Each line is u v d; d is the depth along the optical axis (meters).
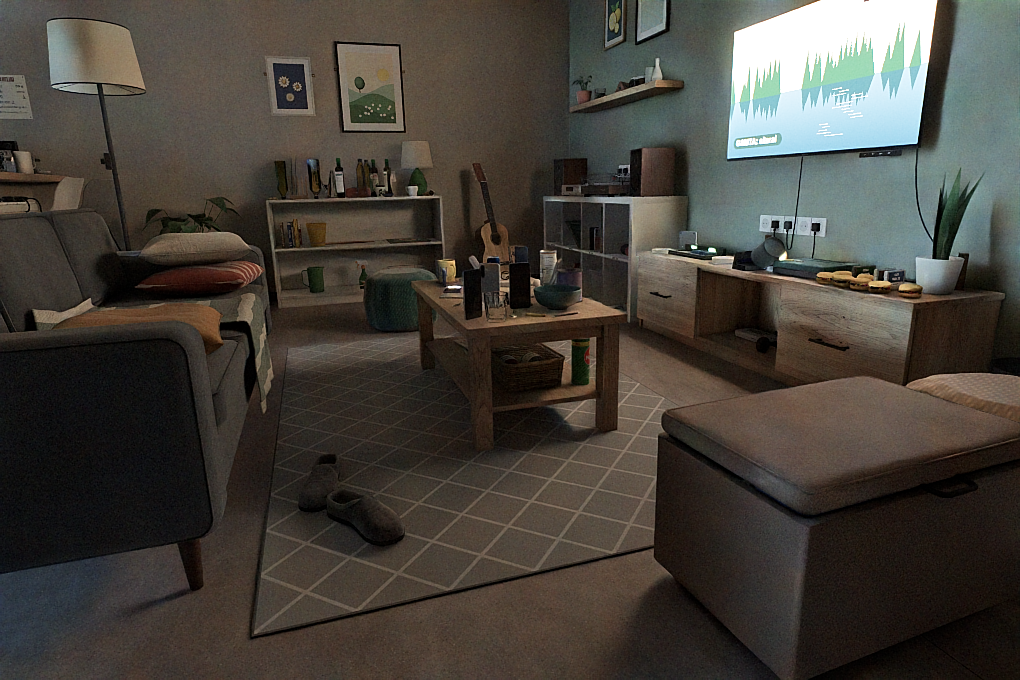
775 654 1.026
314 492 1.651
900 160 2.412
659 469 1.297
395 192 5.010
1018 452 1.097
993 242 2.112
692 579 1.228
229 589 1.346
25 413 1.118
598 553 1.435
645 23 4.020
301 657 1.144
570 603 1.275
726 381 2.670
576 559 1.414
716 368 2.860
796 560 0.958
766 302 3.180
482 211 5.275
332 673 1.104
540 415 2.308
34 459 1.144
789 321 2.507
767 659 1.045
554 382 2.189
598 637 1.177
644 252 3.583
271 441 2.141
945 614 1.128
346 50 4.646
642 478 1.796
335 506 1.583
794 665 0.998
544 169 5.364
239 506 1.701
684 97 3.717
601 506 1.645
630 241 3.734
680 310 3.256
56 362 1.118
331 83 4.678
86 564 1.449
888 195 2.476
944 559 1.087
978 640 1.147
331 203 4.854
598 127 4.829
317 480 1.698
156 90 4.336
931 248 2.326
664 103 3.926
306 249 4.557
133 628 1.231
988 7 2.055
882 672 1.078
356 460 1.960
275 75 4.535
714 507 1.136
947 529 1.070
